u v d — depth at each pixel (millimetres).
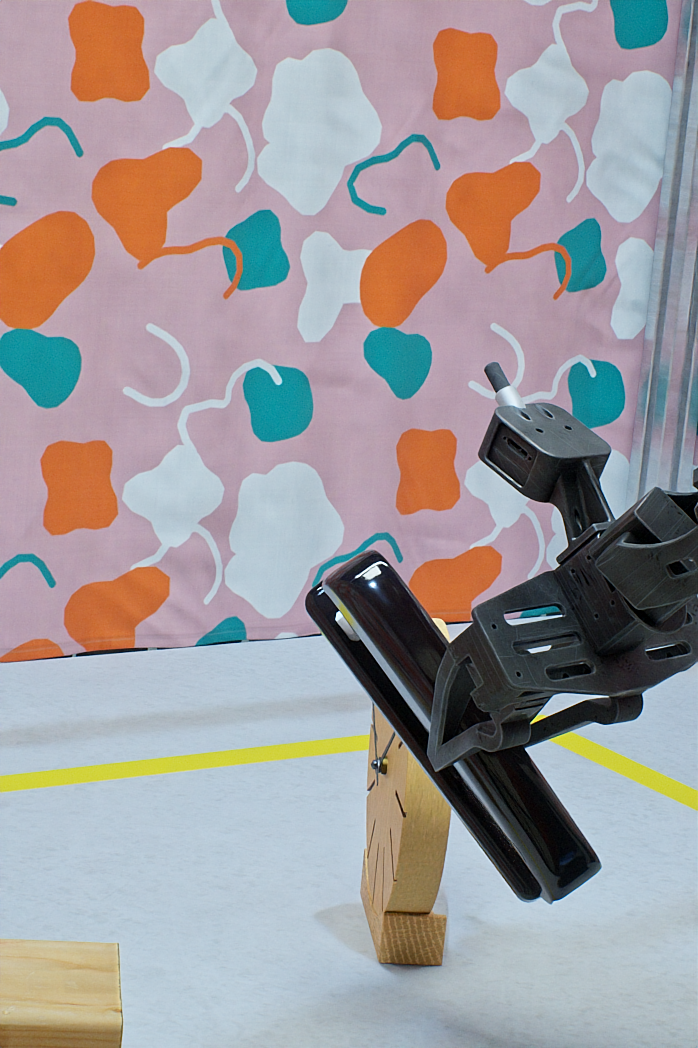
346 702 1910
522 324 2141
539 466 1162
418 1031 1327
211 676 1946
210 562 2019
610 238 2181
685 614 1156
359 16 1984
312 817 1646
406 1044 1310
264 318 1999
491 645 1122
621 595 1137
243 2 1920
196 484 1994
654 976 1431
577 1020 1360
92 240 1898
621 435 2234
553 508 2211
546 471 1162
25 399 1892
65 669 1929
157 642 2013
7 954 1148
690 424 2216
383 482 2095
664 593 1113
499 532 2179
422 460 2121
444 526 2152
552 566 2227
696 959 1462
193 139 1925
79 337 1910
